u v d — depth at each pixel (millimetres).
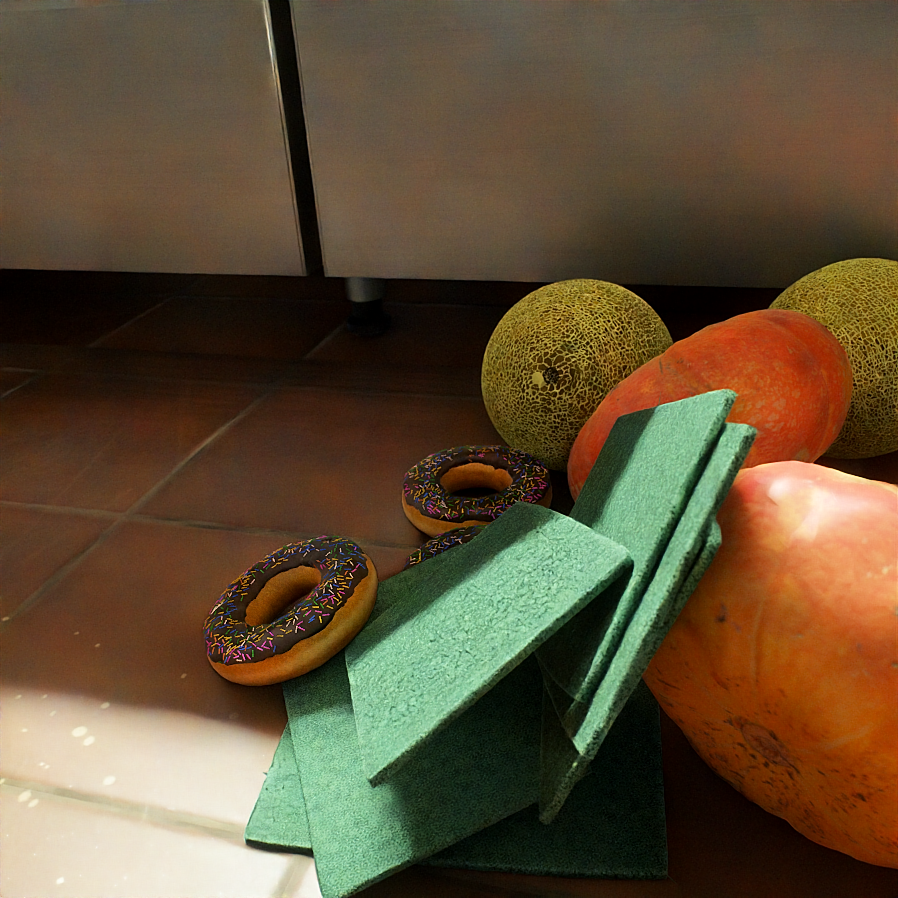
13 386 964
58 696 540
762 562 334
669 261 800
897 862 360
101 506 732
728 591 340
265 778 475
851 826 361
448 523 637
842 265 683
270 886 419
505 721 445
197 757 491
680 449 372
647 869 409
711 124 744
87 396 929
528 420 663
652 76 740
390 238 862
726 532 347
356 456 779
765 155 743
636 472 425
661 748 471
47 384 963
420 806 423
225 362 985
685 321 1003
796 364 521
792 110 723
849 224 748
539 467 673
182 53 839
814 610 319
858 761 326
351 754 463
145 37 842
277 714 516
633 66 741
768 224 765
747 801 443
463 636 402
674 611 326
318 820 437
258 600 562
